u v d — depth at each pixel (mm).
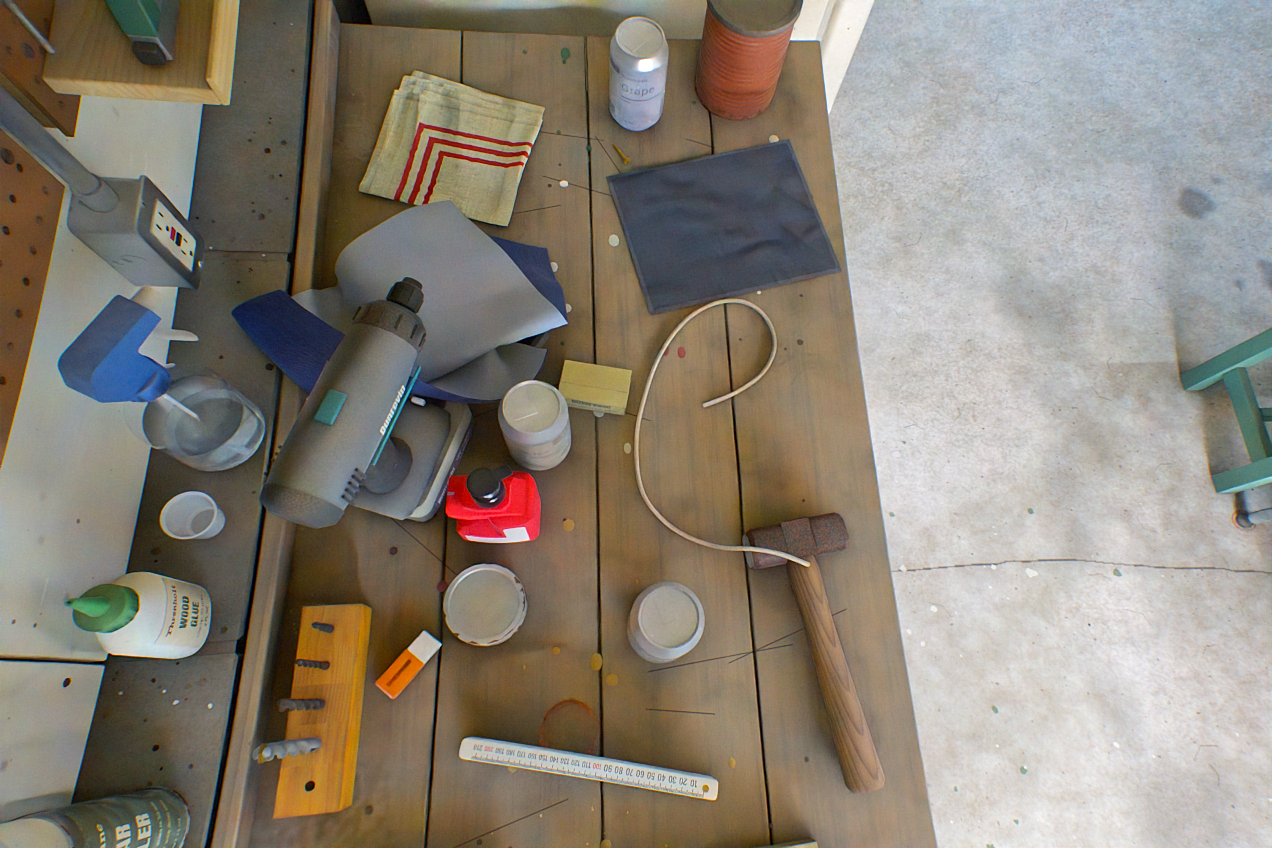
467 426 842
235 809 711
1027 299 2030
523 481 761
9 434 627
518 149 987
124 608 637
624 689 794
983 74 2259
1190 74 2299
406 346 649
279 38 982
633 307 937
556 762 737
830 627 801
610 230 970
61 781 689
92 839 586
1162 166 2193
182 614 706
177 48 661
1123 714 1710
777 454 889
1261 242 2130
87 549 710
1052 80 2266
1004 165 2163
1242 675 1757
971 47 2287
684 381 910
